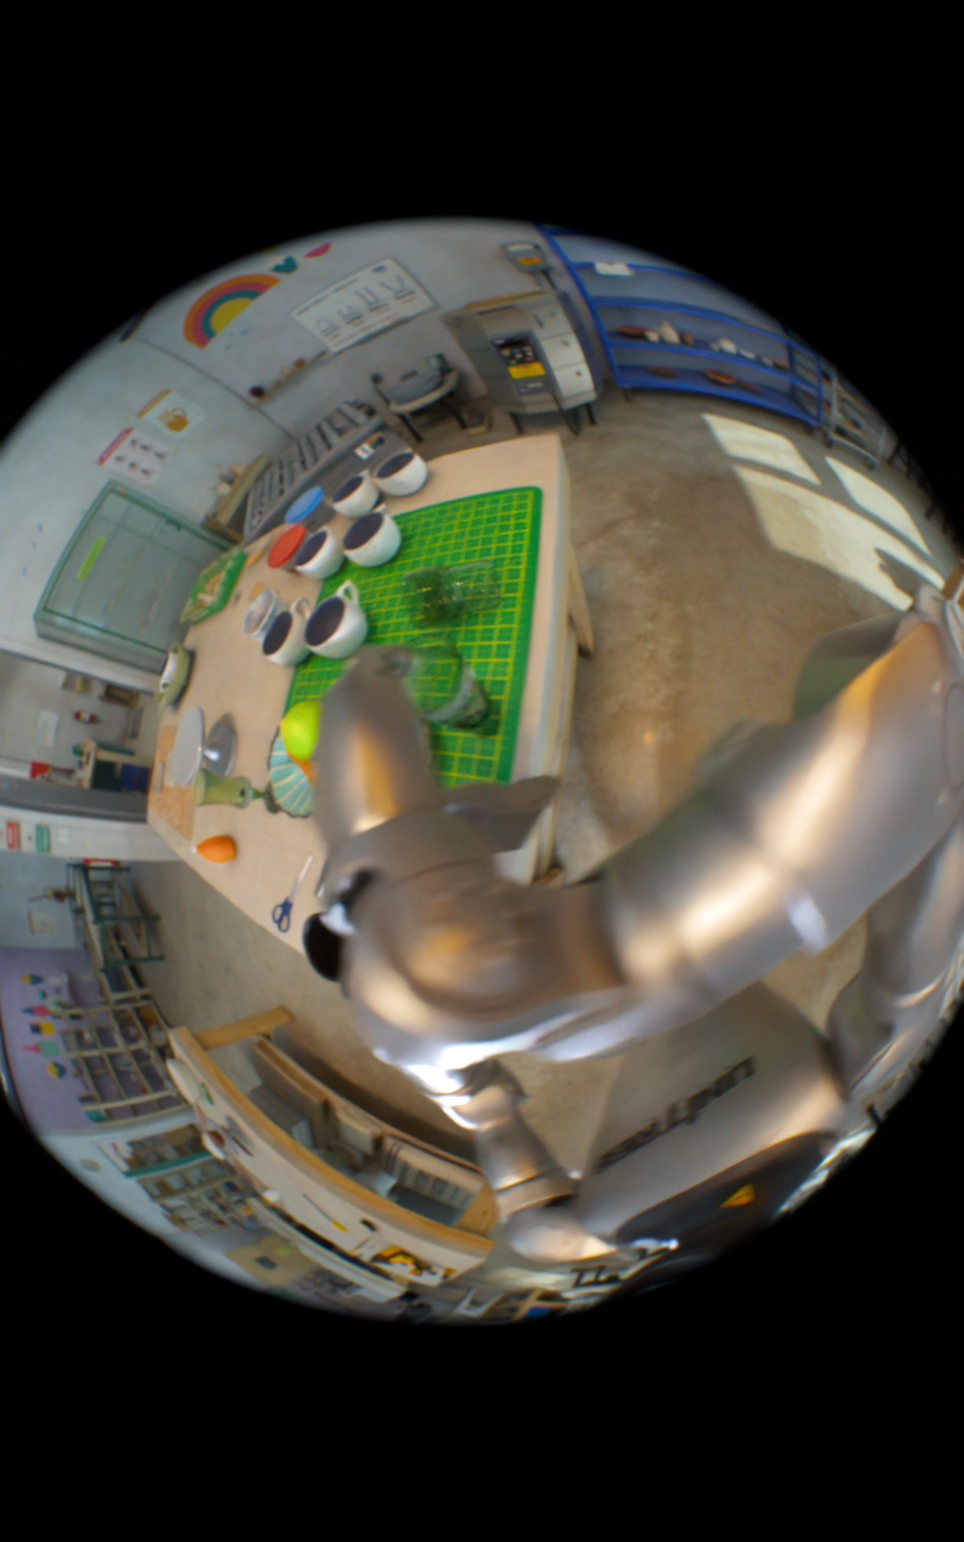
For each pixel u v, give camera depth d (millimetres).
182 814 776
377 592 550
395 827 96
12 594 634
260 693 669
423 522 535
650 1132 110
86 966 2982
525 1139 179
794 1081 60
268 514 1093
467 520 491
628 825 1087
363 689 135
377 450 1037
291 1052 1641
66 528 841
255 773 634
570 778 1200
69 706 3272
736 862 56
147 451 1095
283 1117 1156
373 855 90
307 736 436
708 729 996
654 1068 178
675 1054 170
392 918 78
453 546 494
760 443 791
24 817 1020
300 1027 1620
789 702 847
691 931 59
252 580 820
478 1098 220
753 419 767
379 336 1080
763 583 899
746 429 820
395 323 926
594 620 1228
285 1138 707
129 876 3545
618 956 77
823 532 691
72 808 1473
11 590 612
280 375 1344
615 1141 127
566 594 509
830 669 57
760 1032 115
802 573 794
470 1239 332
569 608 928
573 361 841
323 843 135
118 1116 942
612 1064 925
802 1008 610
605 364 1114
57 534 793
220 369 999
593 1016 70
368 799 108
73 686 3281
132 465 1058
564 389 1044
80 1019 1882
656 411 1120
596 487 1277
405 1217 432
